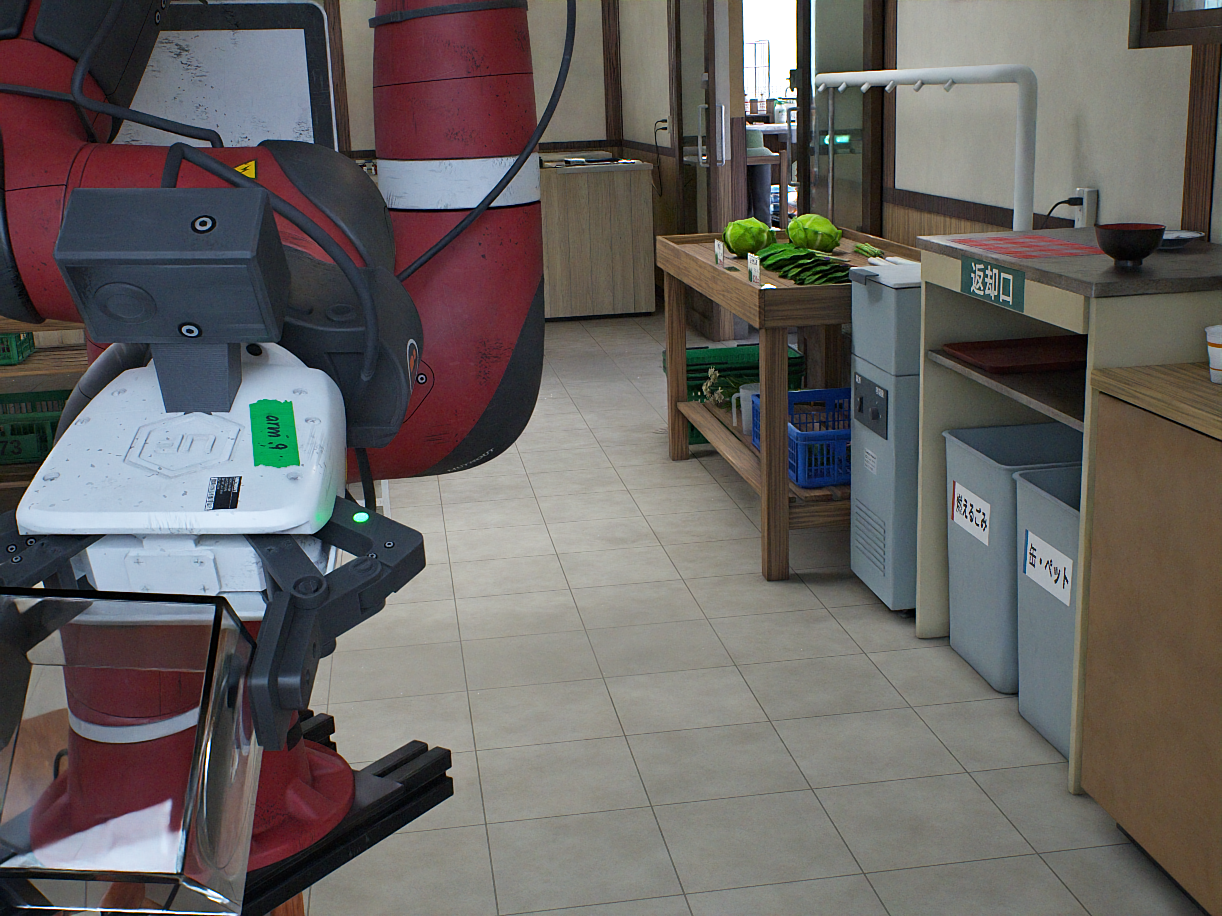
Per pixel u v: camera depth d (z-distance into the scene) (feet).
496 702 10.114
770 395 11.947
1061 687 8.906
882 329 11.002
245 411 1.703
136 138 2.975
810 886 7.659
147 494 1.571
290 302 1.856
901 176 14.856
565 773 9.026
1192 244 9.217
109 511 1.548
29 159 2.136
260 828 3.262
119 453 1.635
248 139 3.078
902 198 14.817
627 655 10.855
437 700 10.185
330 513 1.641
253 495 1.571
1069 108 11.106
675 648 10.954
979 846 7.993
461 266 2.993
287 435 1.666
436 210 3.010
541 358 3.178
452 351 2.983
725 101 23.051
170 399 1.693
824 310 11.774
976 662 10.279
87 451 1.643
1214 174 9.223
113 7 2.300
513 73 2.969
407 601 12.201
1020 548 9.306
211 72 3.016
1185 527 6.802
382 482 14.312
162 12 2.538
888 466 11.095
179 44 2.976
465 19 2.885
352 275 1.757
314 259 1.967
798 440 12.553
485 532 14.032
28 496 1.579
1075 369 9.548
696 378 16.854
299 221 1.737
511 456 16.918
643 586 12.346
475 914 7.518
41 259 2.116
